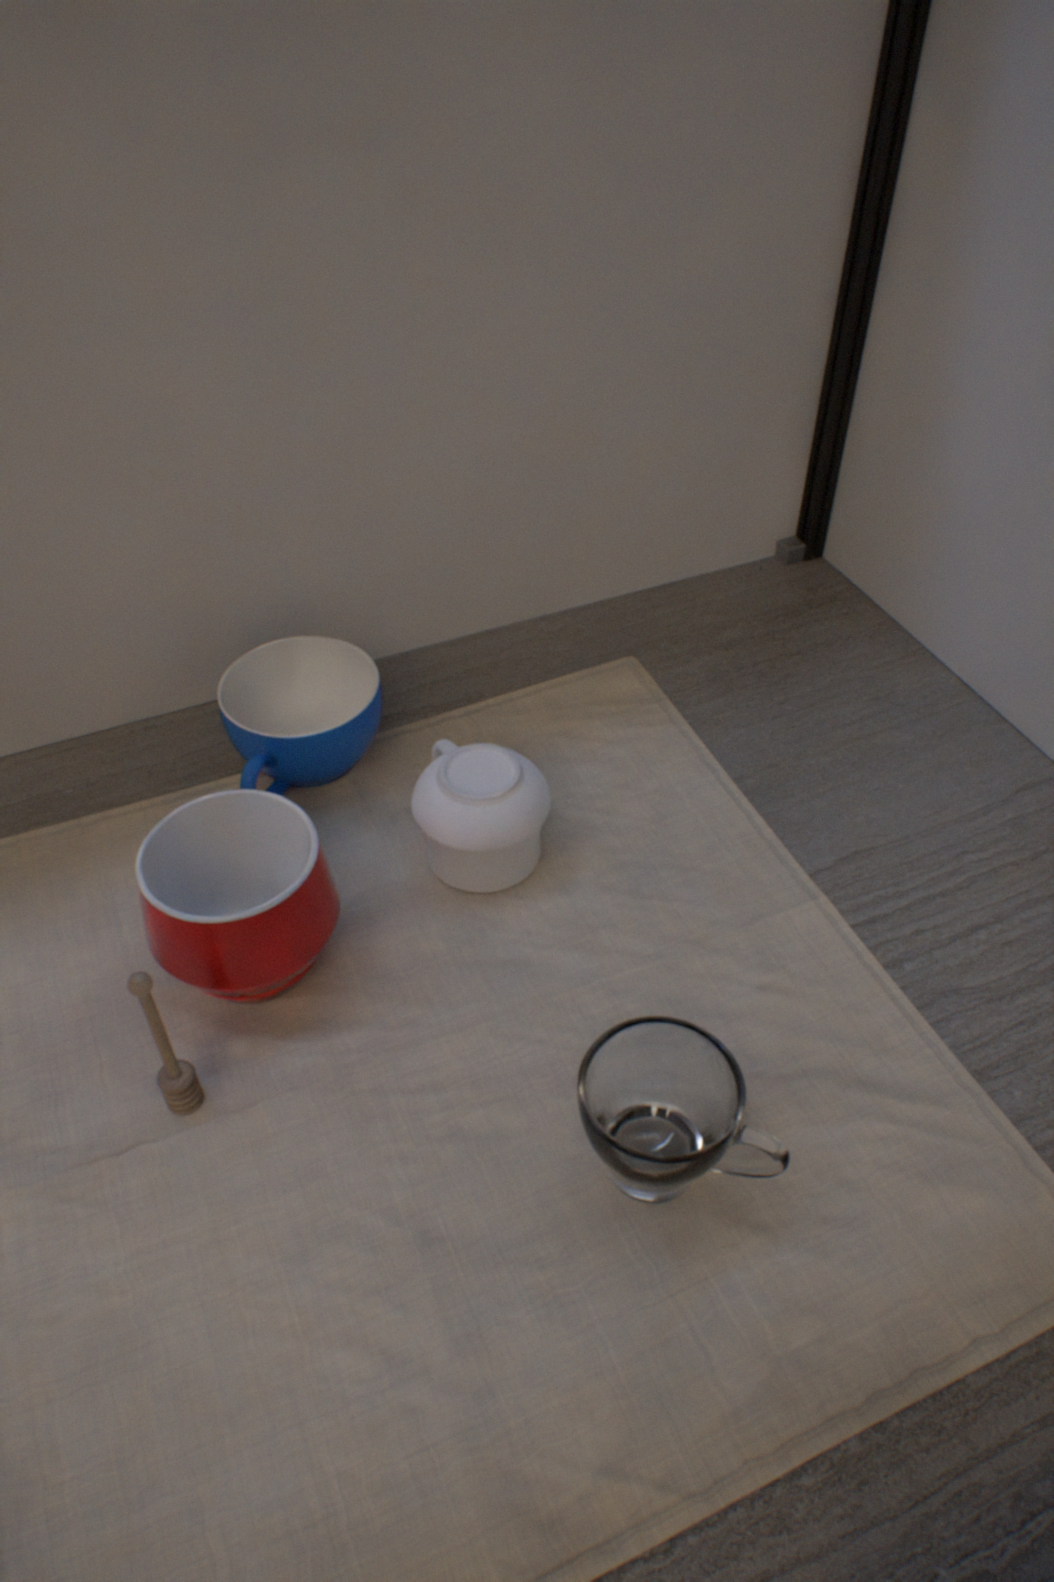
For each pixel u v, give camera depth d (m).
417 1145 0.610
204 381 0.714
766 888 0.739
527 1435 0.508
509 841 0.699
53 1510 0.485
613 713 0.863
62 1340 0.536
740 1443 0.505
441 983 0.686
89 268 0.646
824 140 0.779
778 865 0.753
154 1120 0.620
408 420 0.789
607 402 0.845
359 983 0.686
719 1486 0.493
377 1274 0.560
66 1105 0.626
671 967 0.693
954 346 0.797
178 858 0.663
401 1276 0.559
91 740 0.843
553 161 0.714
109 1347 0.534
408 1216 0.582
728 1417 0.513
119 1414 0.513
